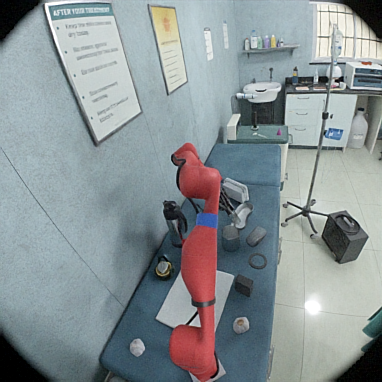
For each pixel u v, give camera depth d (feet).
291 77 9.498
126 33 2.547
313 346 3.794
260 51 8.814
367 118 8.534
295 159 9.278
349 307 4.213
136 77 2.857
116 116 2.539
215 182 1.797
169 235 3.900
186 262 1.649
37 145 1.678
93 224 2.358
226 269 3.160
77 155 2.086
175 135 4.159
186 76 4.357
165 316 2.705
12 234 1.521
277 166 5.099
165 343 2.459
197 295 1.564
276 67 9.533
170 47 3.618
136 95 2.858
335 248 5.195
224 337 2.414
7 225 1.481
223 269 3.168
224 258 3.318
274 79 9.899
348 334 3.774
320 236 5.898
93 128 2.222
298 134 9.291
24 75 1.483
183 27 4.074
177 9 3.754
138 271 3.287
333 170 8.196
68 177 2.006
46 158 1.769
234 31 8.812
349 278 4.742
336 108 8.050
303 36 8.334
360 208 6.398
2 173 1.426
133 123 2.898
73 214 2.092
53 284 1.889
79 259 2.190
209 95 6.024
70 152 2.003
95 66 2.139
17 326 1.509
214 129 6.781
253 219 3.867
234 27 8.777
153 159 3.460
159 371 2.207
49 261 1.849
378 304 4.047
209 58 5.777
